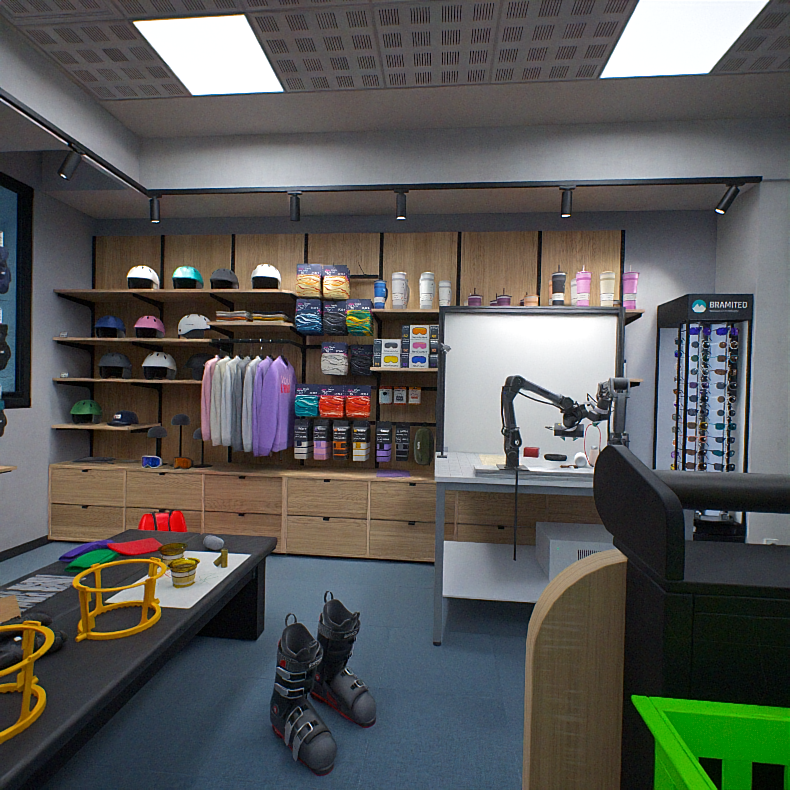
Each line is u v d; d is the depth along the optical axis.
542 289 3.550
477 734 1.658
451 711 1.775
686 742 0.272
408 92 2.790
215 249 3.801
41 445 3.457
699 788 0.219
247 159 3.301
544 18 2.218
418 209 3.590
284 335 3.753
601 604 0.381
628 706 0.363
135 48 2.475
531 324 3.058
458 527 3.226
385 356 3.283
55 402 3.574
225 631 2.242
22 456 3.301
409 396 3.475
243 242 3.777
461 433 3.110
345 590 2.825
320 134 3.247
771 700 0.303
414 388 3.458
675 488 0.401
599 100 2.825
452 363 3.110
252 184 3.300
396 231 3.703
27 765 0.944
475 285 3.599
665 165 3.026
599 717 0.382
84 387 3.862
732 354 3.185
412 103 2.895
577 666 0.383
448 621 2.471
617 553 0.395
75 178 3.383
